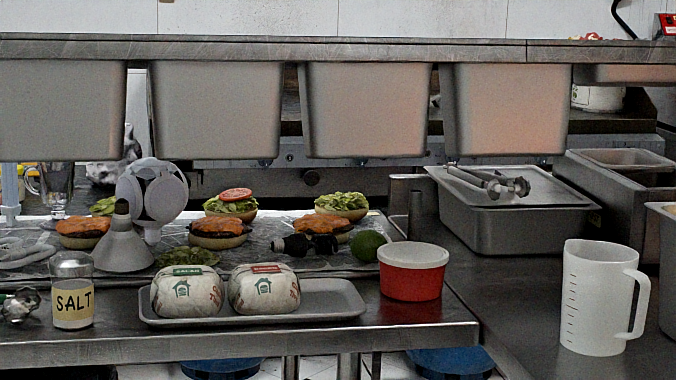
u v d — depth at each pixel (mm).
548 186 2142
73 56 1647
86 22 3550
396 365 3580
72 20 3540
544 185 2149
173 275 1606
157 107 1726
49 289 1727
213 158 1746
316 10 3695
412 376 3495
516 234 1975
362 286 1792
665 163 2112
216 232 1957
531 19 3860
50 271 1542
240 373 3474
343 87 1776
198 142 1736
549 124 1857
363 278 1832
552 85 1850
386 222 2199
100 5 3546
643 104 3428
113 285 1743
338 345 1602
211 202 2141
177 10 3600
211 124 1737
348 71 1775
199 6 3612
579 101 3468
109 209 2057
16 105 1672
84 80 1690
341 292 1750
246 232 1980
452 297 1751
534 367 1473
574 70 1958
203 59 1688
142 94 3647
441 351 3372
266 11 3661
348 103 1780
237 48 1697
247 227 1995
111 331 1555
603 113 3430
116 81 1703
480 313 1680
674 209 1621
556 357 1511
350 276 1823
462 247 2037
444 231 2145
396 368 3555
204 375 3449
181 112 1726
